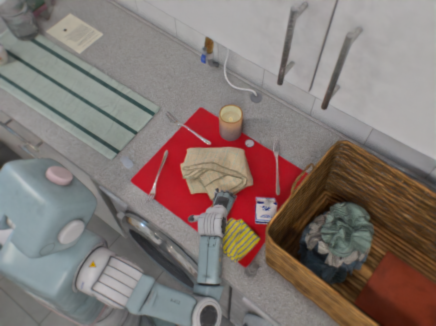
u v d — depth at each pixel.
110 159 1.355
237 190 1.264
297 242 1.208
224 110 1.343
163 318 0.893
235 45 0.840
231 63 1.511
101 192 1.612
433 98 0.639
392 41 0.612
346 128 1.368
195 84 1.513
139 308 0.854
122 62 1.567
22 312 1.995
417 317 1.106
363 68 0.678
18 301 2.019
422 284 1.142
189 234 1.228
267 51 0.792
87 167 1.345
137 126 1.419
